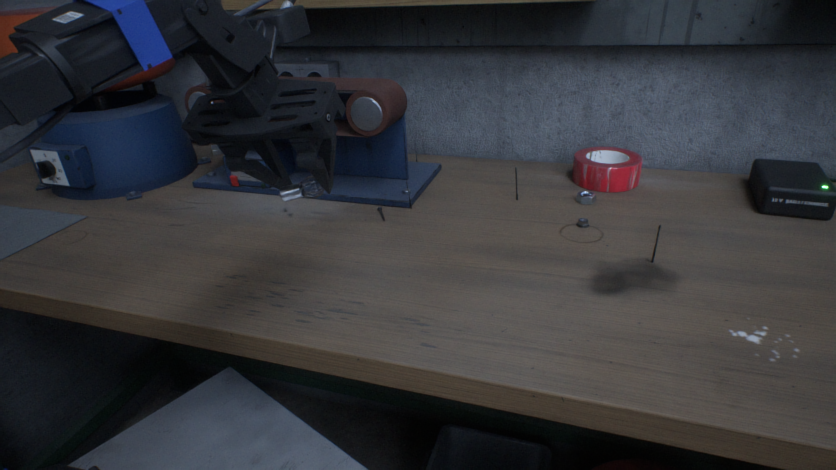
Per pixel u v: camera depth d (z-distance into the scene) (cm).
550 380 55.7
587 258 77.6
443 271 76.3
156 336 71.4
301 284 75.0
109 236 91.9
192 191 109.0
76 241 90.6
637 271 73.7
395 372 60.0
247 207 100.3
